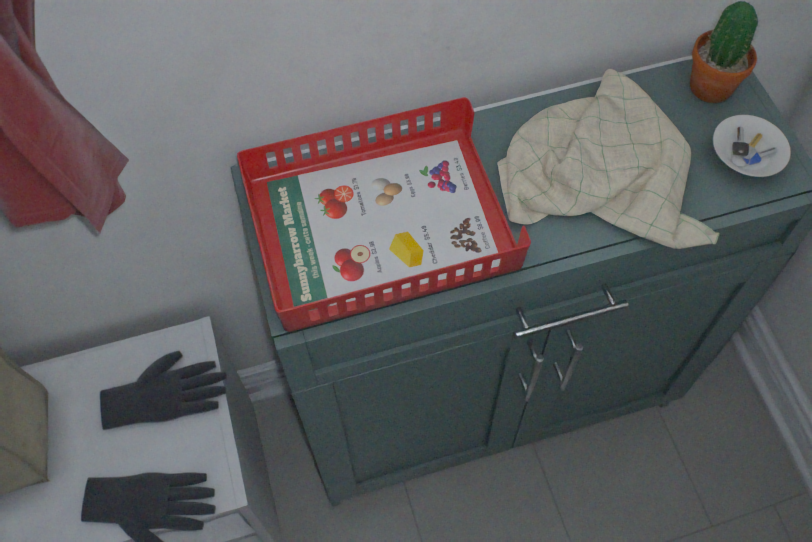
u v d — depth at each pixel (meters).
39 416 1.336
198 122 1.116
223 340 1.657
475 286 1.068
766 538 1.741
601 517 1.770
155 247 1.326
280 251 1.091
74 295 1.373
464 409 1.459
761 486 1.797
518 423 1.598
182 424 1.399
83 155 0.828
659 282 1.204
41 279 1.308
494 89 1.240
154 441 1.385
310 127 1.191
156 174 1.180
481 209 1.119
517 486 1.804
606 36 1.213
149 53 0.992
